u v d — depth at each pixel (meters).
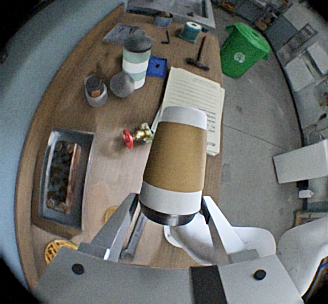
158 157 0.128
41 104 0.295
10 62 0.117
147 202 0.129
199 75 0.571
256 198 1.566
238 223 1.426
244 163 1.617
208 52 0.637
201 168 0.133
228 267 0.050
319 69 1.580
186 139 0.125
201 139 0.131
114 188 0.388
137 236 0.366
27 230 0.242
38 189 0.311
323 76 1.518
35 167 0.317
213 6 2.849
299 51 2.026
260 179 1.644
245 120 1.782
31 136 0.278
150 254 0.367
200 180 0.134
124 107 0.448
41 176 0.301
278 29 2.568
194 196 0.131
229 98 1.790
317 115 1.805
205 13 0.835
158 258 0.370
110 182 0.388
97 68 0.452
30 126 0.273
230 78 1.912
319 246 0.104
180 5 0.993
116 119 0.433
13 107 0.186
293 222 1.715
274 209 1.625
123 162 0.411
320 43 1.302
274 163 1.789
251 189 1.570
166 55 0.551
